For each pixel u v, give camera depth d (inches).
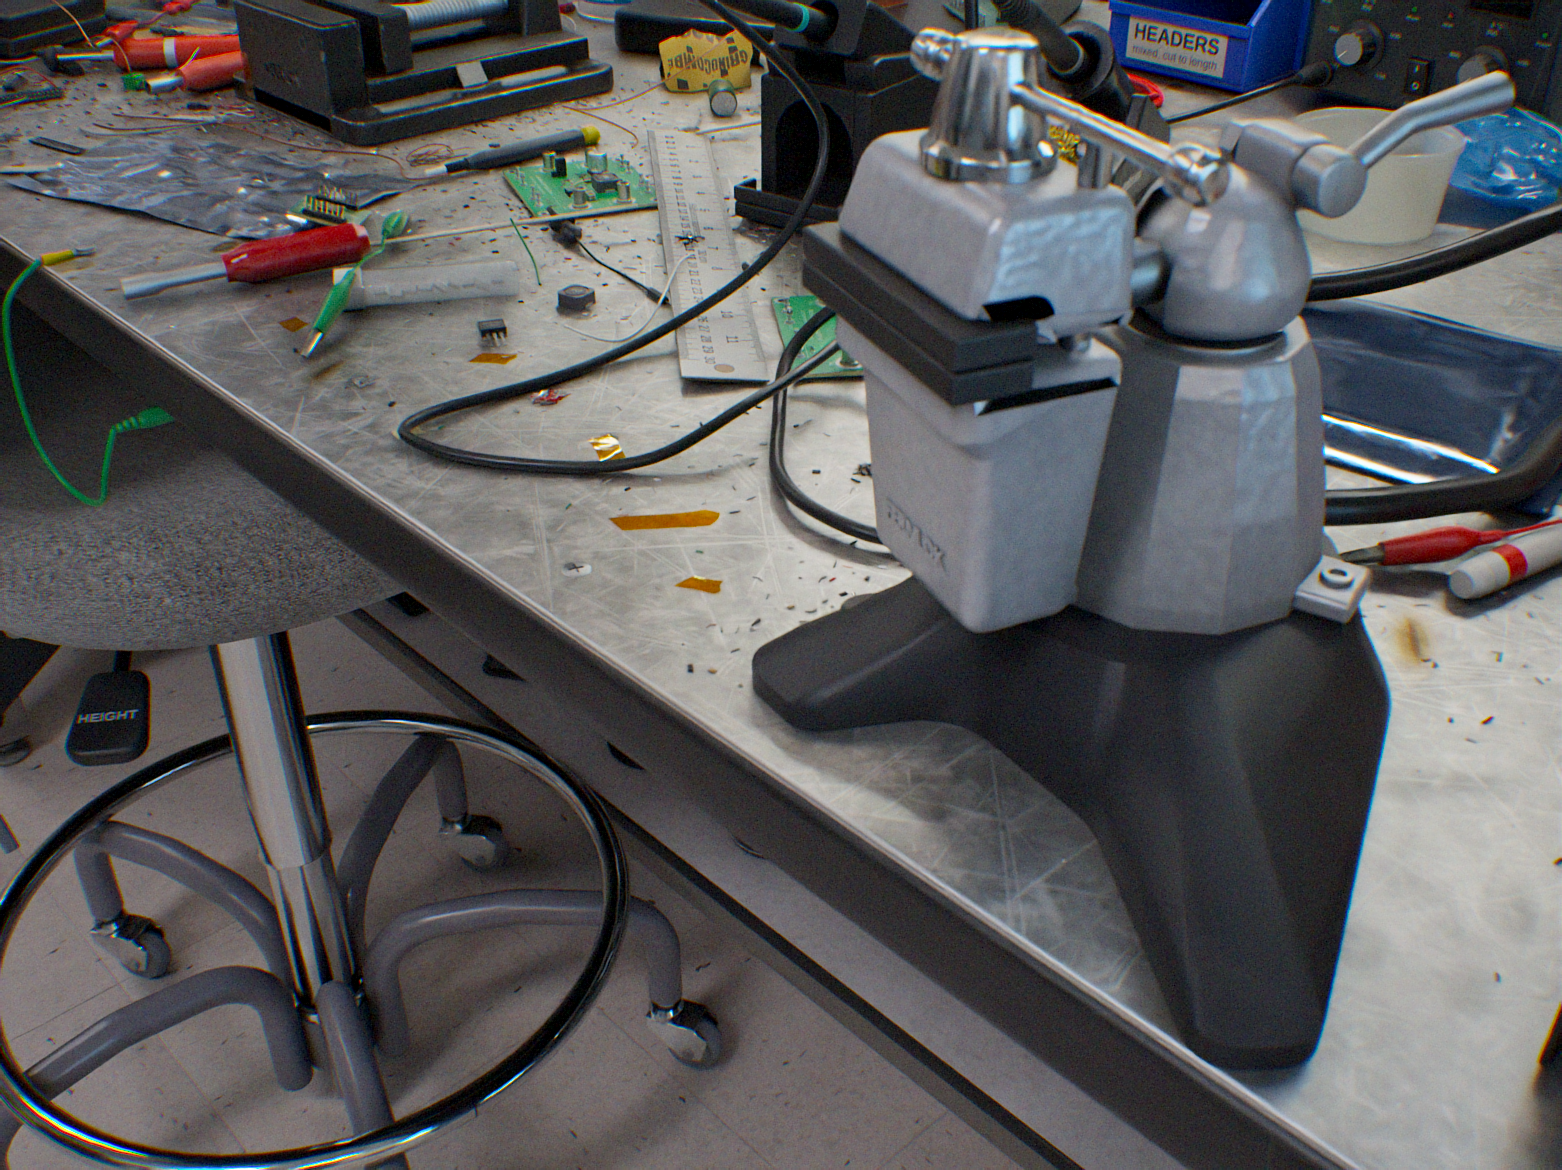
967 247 12.12
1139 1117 12.84
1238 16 41.65
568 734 54.31
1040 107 11.82
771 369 23.11
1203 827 13.32
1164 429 14.16
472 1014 53.61
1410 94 33.63
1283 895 12.88
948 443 13.38
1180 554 14.55
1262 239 13.63
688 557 18.58
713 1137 49.34
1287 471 14.42
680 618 17.47
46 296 26.79
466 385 22.61
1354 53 33.69
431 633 59.56
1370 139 13.62
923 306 12.46
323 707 68.44
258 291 25.68
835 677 15.62
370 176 30.83
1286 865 13.13
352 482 20.20
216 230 28.19
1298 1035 12.02
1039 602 14.37
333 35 32.06
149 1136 49.15
